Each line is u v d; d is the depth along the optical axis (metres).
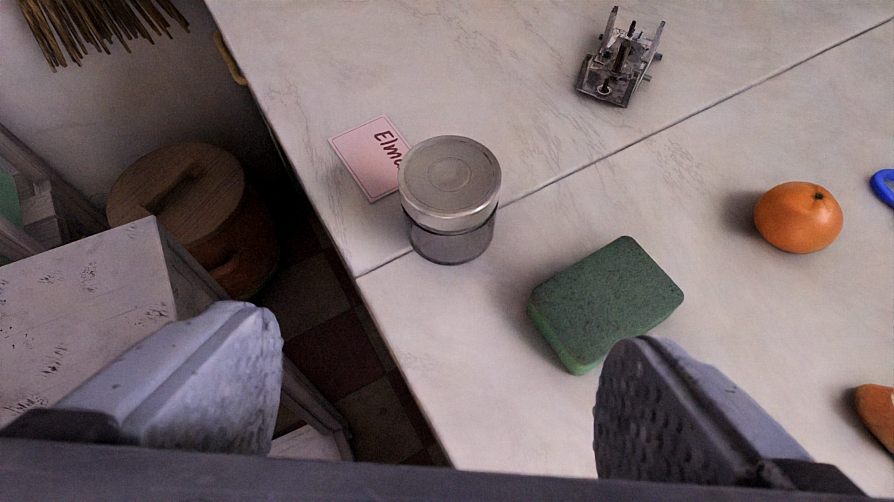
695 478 0.072
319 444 0.987
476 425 0.336
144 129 1.138
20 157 0.997
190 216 1.014
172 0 0.964
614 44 0.510
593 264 0.361
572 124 0.473
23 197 1.018
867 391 0.332
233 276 1.131
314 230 1.410
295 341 1.247
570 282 0.353
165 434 0.064
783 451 0.068
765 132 0.472
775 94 0.497
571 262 0.399
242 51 0.515
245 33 0.529
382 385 1.197
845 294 0.389
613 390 0.108
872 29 0.551
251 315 0.093
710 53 0.526
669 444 0.080
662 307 0.345
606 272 0.358
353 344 1.246
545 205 0.426
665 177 0.443
